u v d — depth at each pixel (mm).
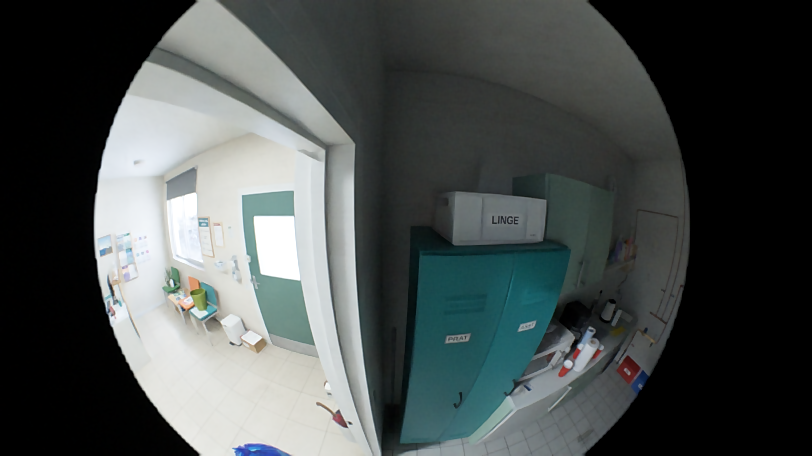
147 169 881
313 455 508
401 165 935
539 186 672
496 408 616
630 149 594
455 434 685
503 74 701
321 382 1437
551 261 470
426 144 912
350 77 259
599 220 602
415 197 956
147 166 810
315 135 241
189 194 1576
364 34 290
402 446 733
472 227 552
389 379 1171
